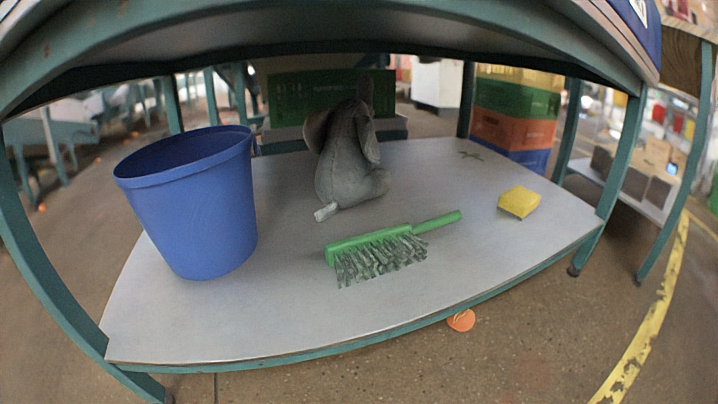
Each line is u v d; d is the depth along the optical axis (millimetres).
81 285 467
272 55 672
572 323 448
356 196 510
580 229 453
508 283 372
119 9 75
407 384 391
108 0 67
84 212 859
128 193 241
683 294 354
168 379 333
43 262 119
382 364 432
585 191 1080
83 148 2535
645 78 267
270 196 592
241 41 524
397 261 376
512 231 463
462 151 892
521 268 371
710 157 1579
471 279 361
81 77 197
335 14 344
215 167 284
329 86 896
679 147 1927
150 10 86
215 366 243
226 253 347
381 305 326
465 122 1005
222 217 320
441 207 549
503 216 512
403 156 830
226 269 359
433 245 436
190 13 102
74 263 538
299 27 444
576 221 482
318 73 853
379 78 938
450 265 391
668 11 375
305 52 700
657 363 233
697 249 494
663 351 248
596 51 210
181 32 276
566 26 179
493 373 387
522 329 468
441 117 2508
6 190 66
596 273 575
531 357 400
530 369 375
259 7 127
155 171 372
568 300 513
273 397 356
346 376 409
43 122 838
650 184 530
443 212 531
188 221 283
